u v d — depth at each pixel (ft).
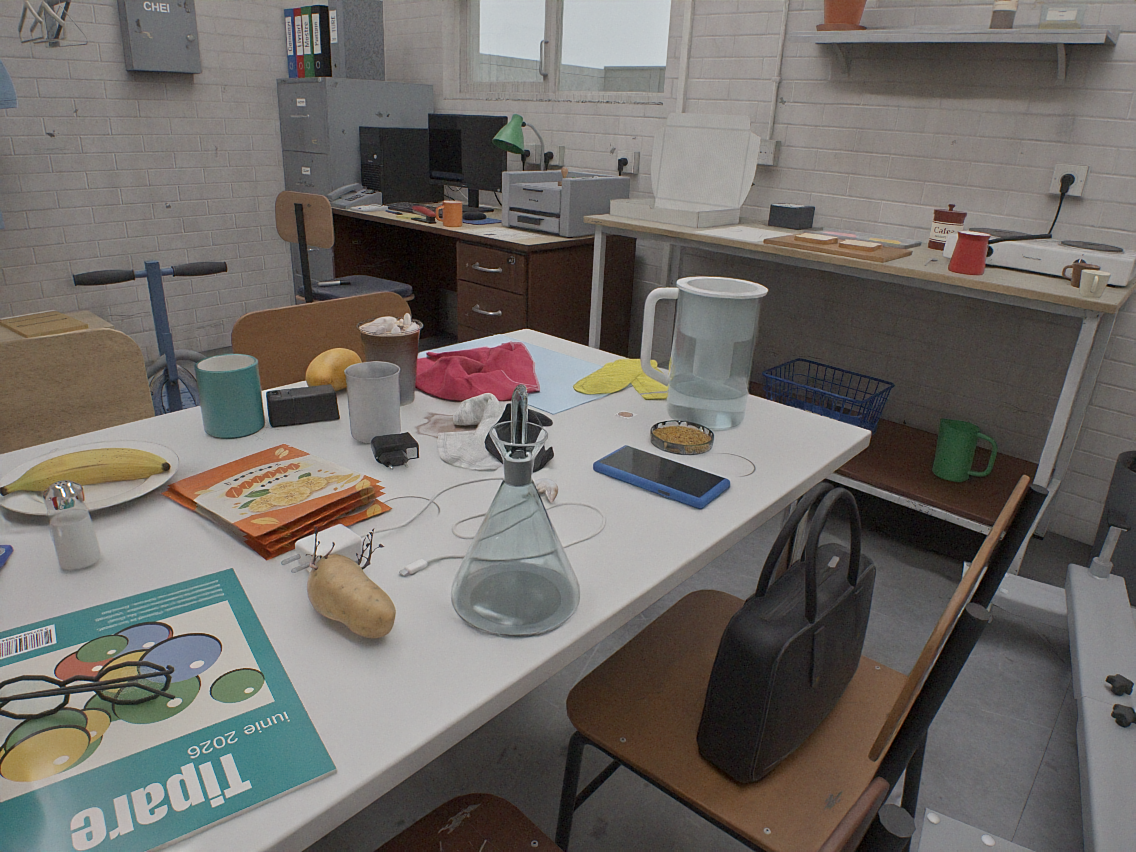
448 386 3.713
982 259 6.002
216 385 3.085
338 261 11.680
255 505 2.505
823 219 8.606
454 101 12.218
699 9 8.927
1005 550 2.841
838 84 8.077
